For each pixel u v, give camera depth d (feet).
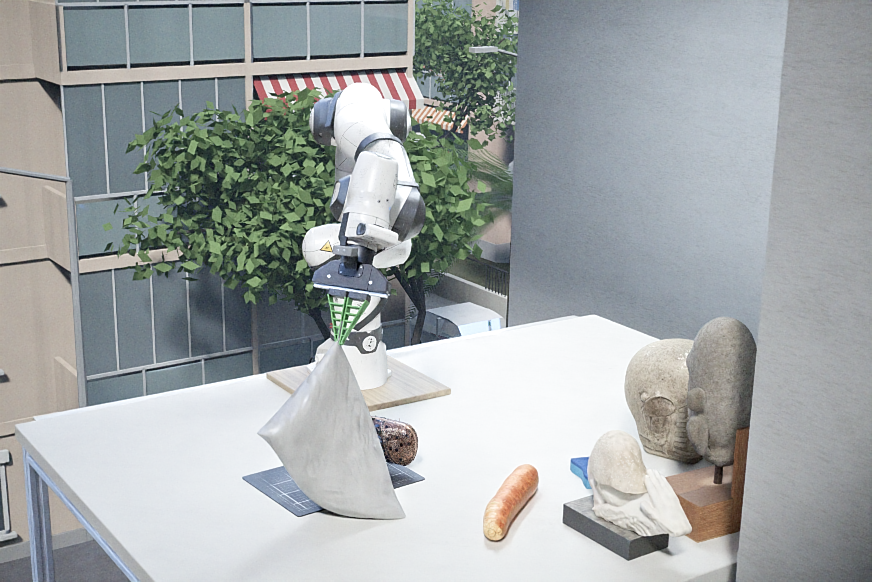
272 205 66.091
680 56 12.555
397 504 7.892
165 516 7.830
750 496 6.809
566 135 14.157
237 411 9.549
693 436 7.624
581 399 9.917
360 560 7.326
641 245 13.408
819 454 6.375
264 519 7.813
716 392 7.507
